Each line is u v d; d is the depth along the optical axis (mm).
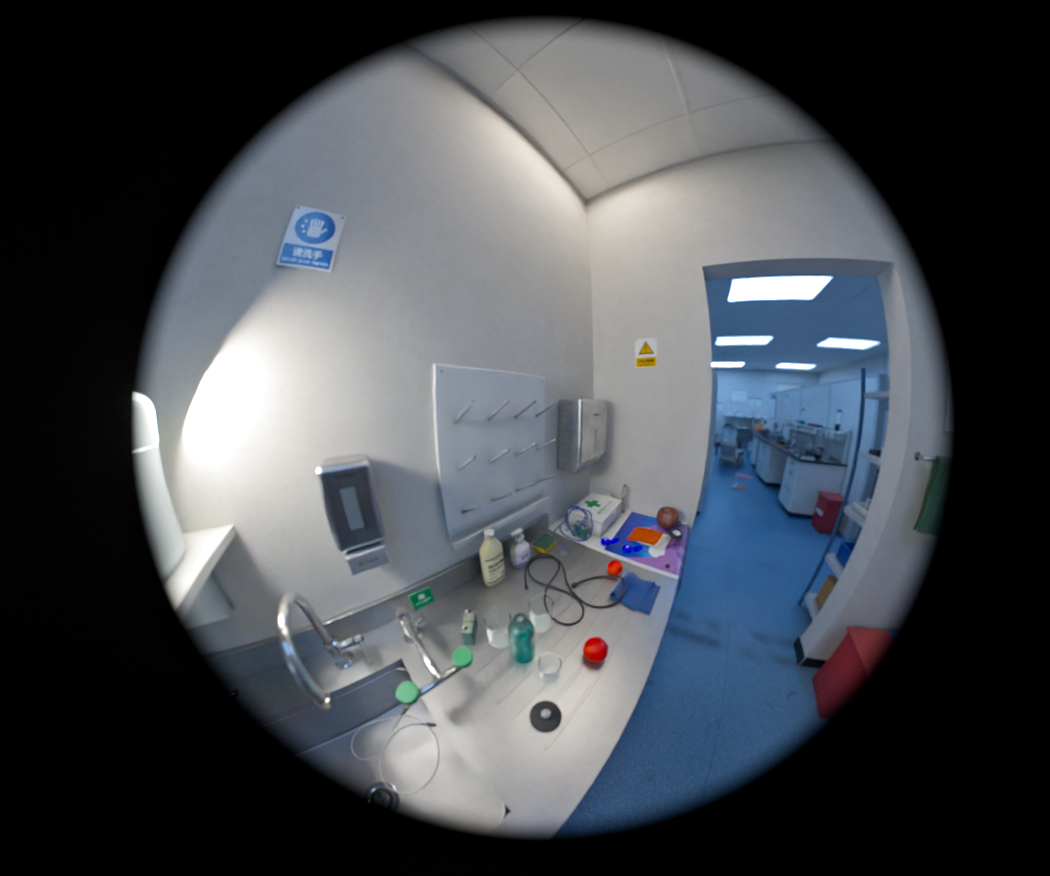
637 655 335
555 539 825
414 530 483
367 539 319
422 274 434
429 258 437
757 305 1901
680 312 847
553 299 864
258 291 168
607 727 182
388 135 217
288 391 253
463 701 230
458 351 555
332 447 331
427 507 514
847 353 2051
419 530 494
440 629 402
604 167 747
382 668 253
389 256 358
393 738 158
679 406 914
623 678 283
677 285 828
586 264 1082
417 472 491
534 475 838
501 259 620
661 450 991
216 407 141
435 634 384
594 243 1073
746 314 2228
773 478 2695
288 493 255
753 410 5778
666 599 492
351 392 356
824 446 1739
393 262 370
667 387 944
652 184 749
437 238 437
